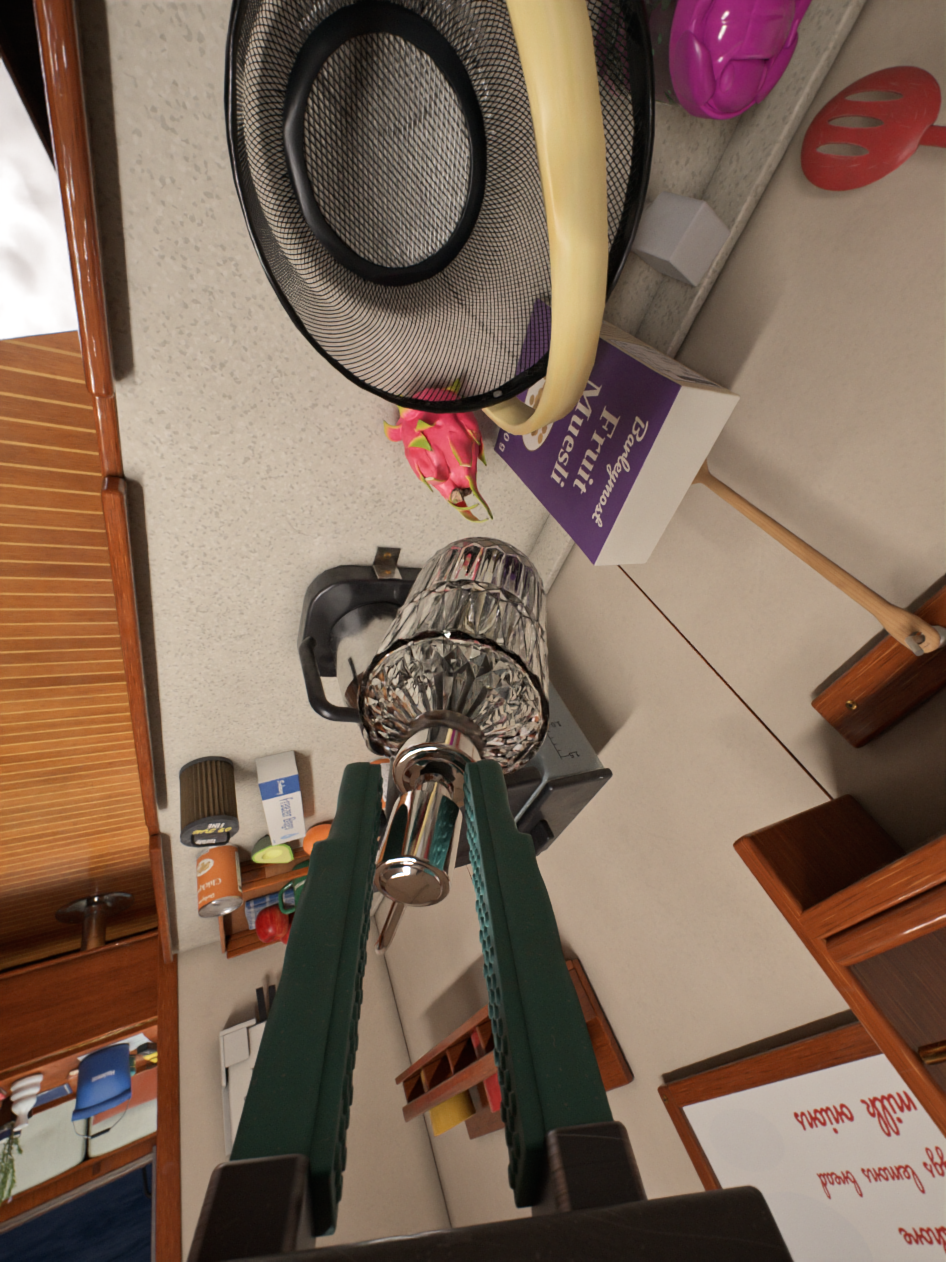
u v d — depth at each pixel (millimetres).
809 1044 426
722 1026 514
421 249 430
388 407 515
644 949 599
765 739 468
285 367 453
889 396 379
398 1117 1179
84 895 2520
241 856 1043
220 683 687
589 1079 80
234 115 233
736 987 499
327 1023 85
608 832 646
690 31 301
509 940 103
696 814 533
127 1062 2079
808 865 330
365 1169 1100
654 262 461
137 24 298
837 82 403
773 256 450
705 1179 517
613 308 535
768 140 435
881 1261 392
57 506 1262
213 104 331
